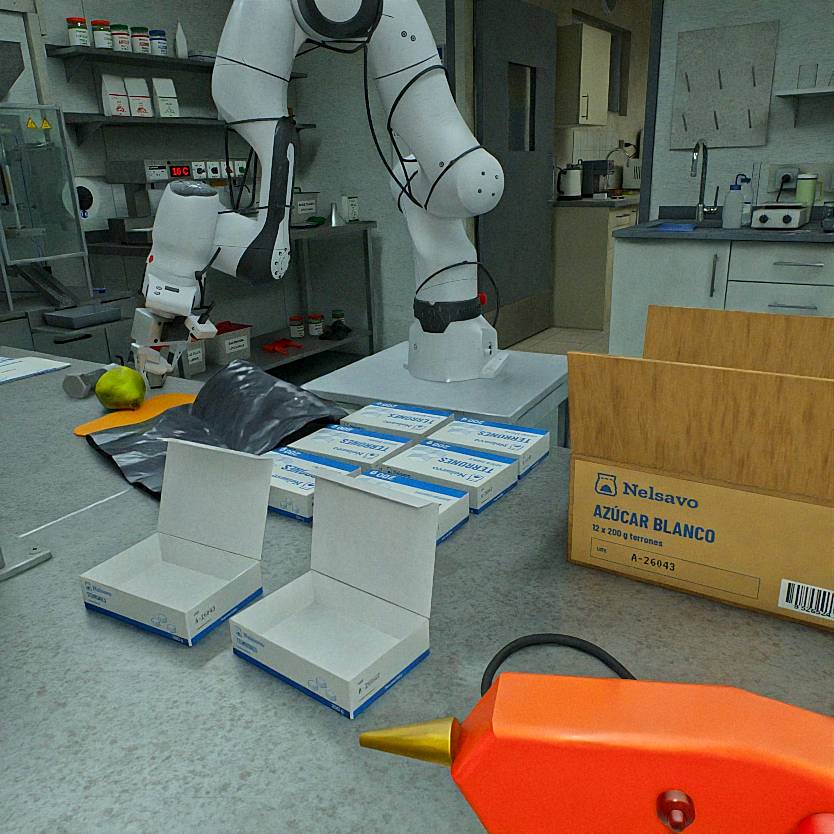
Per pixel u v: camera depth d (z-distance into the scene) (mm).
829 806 226
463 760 256
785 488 531
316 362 4778
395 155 4332
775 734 235
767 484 537
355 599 573
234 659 540
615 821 246
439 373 1305
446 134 1160
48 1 3254
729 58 3269
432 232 1279
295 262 4829
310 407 952
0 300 3120
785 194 3319
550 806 250
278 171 1112
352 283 4801
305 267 4917
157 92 3580
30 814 414
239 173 3685
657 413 558
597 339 5131
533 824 254
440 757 265
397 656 505
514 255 4818
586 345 4976
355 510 561
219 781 432
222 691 507
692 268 2999
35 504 808
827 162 3198
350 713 476
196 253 1099
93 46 3457
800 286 2805
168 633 564
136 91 3532
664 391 547
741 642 540
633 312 3184
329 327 4737
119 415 1085
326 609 595
